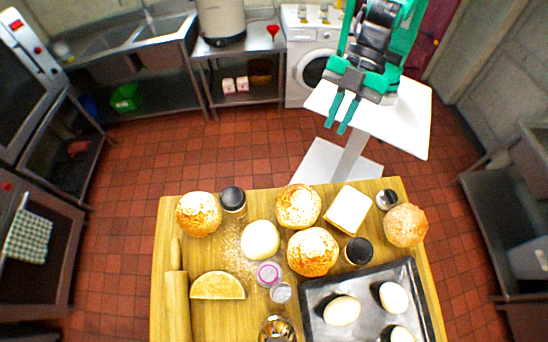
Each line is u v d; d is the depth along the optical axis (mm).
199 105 1799
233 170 1688
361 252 427
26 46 761
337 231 557
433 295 455
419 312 431
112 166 1689
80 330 978
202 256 514
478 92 1849
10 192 728
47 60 924
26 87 807
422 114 844
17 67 733
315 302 459
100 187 1573
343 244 538
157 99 1861
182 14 1450
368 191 619
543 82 1122
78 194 1317
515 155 1002
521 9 1108
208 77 2022
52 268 919
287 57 1547
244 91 1873
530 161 897
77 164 1458
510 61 1388
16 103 754
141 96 1855
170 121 1970
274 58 2058
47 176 1390
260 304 459
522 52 1241
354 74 306
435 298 451
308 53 1515
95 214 1442
